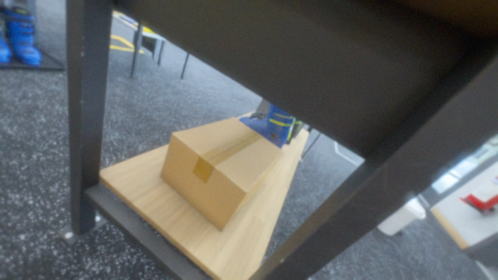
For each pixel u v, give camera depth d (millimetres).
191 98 1602
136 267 498
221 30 221
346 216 186
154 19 252
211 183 423
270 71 213
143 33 1285
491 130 127
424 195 2225
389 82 173
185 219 443
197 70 2462
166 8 240
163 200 458
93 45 274
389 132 185
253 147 563
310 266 222
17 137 644
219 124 589
